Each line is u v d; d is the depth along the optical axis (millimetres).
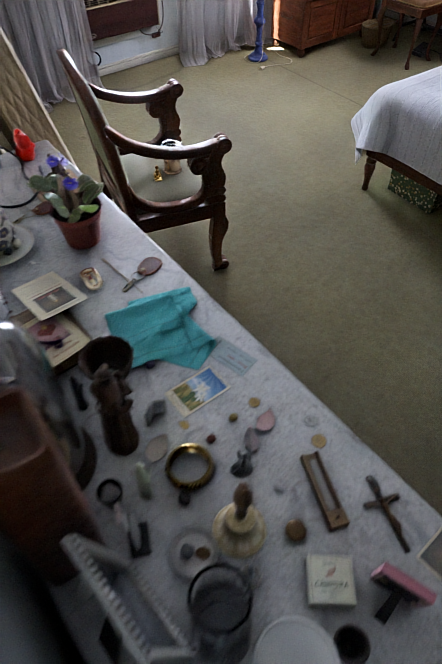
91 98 1635
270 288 2244
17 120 2161
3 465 498
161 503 778
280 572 711
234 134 3155
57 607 685
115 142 1708
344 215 2595
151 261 1143
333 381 1909
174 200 2030
